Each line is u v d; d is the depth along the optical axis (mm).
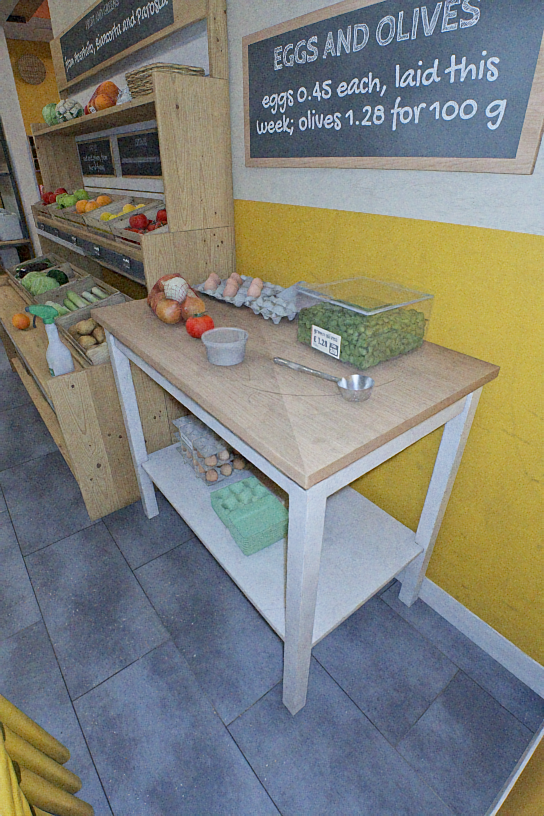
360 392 719
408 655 1167
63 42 2022
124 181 2069
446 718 1024
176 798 887
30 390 2341
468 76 726
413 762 944
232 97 1273
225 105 1278
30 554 1473
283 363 859
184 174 1291
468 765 935
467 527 1095
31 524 1598
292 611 819
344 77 923
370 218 1026
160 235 1324
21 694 1069
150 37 1404
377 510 1291
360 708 1050
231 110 1297
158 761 948
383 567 1108
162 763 945
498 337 870
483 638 1162
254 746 978
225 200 1415
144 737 991
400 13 778
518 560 1000
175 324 1101
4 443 2064
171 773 928
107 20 1601
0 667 1128
